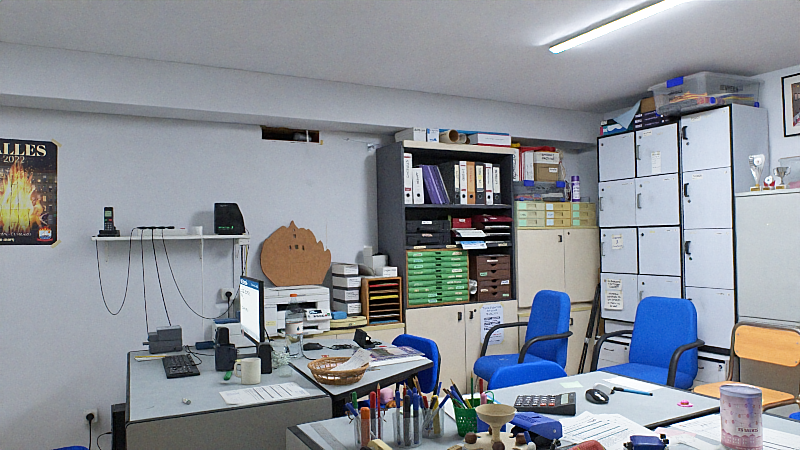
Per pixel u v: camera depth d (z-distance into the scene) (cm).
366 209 427.4
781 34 308.9
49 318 330.1
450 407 195.6
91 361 339.8
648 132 417.0
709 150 376.0
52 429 329.7
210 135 374.9
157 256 358.2
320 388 226.8
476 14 273.7
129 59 324.4
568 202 470.2
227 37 297.9
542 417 162.0
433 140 410.1
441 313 408.5
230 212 365.8
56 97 307.1
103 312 343.3
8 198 321.7
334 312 378.6
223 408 202.3
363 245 425.7
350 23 282.0
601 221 455.3
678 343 372.5
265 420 205.3
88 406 338.6
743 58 350.9
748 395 151.5
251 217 386.6
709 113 375.6
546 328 392.4
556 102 459.2
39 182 328.9
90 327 339.9
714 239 373.7
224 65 345.3
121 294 348.2
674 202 398.8
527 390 217.6
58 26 277.7
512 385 233.6
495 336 430.6
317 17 273.5
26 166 326.0
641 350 393.7
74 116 338.0
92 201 341.7
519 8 267.4
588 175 520.5
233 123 382.1
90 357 339.6
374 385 235.6
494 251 462.2
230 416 200.3
